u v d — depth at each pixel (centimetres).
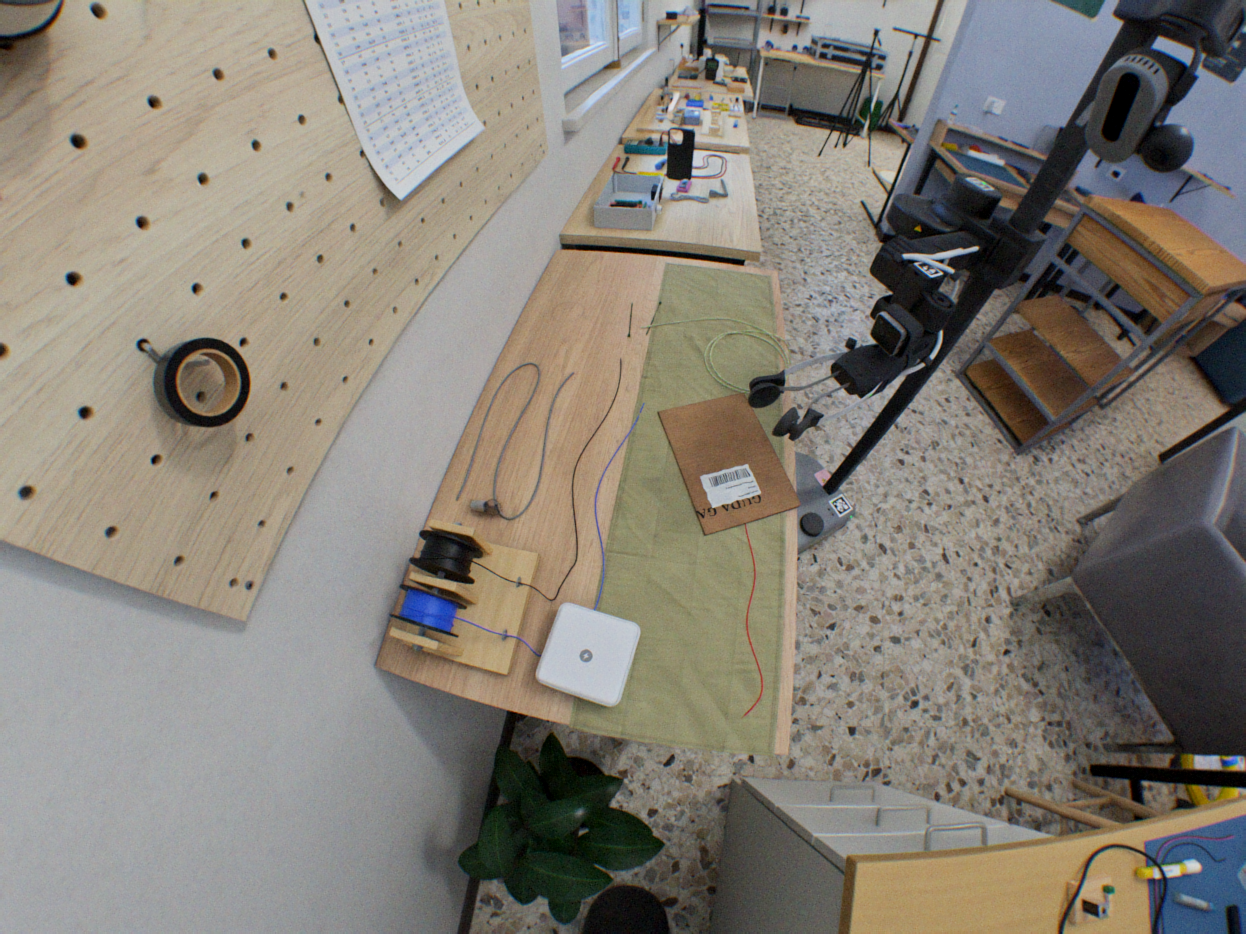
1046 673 98.9
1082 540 123.1
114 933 10.7
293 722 30.5
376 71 26.2
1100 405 160.8
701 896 76.6
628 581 50.0
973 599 115.4
